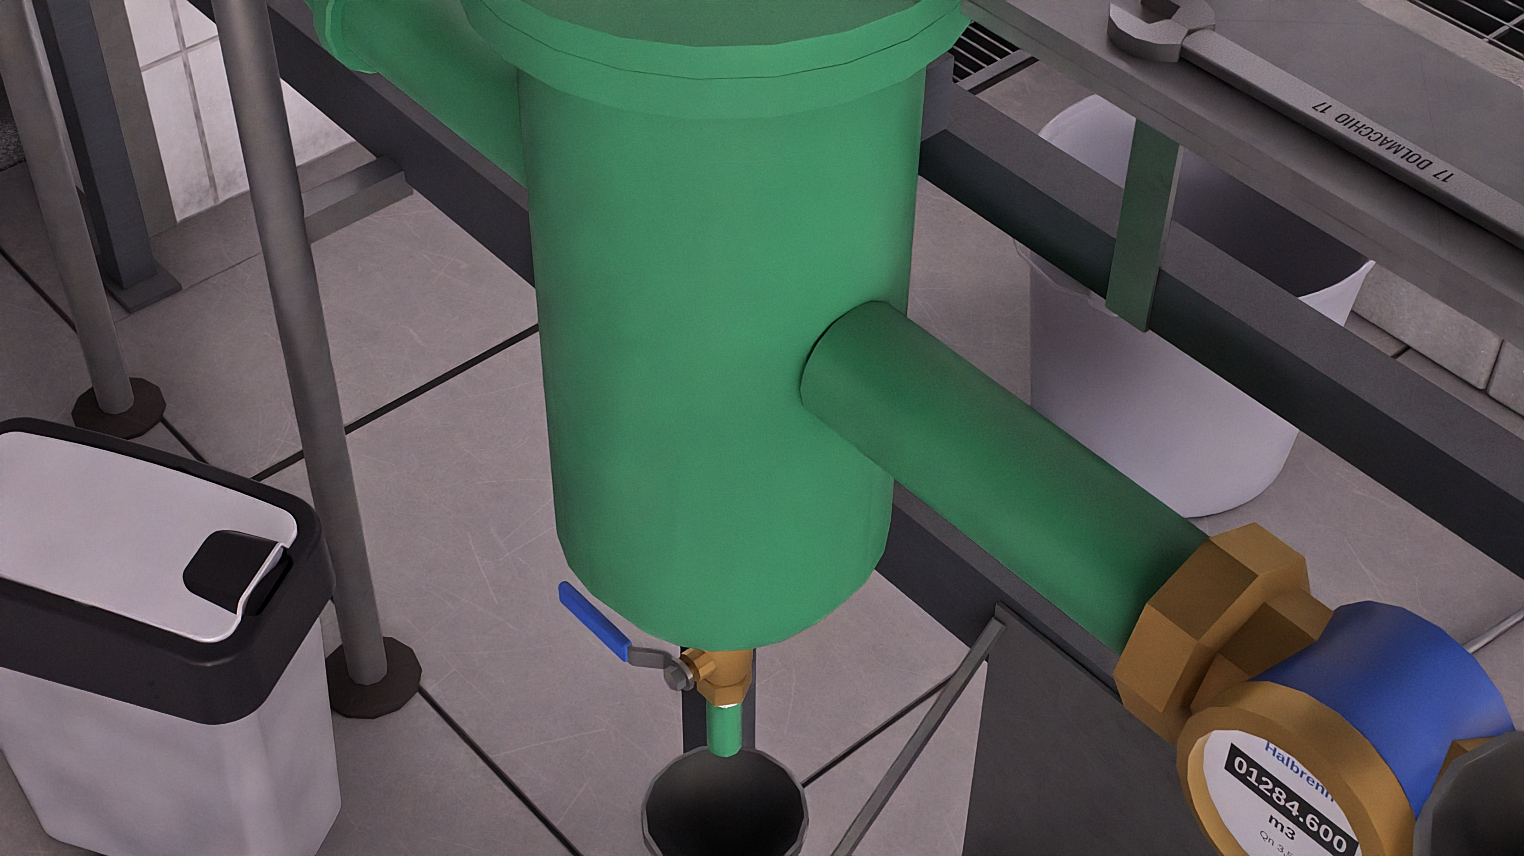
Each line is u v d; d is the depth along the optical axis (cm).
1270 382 89.9
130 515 146.7
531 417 204.8
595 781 173.9
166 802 156.9
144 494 148.1
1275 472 197.3
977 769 124.9
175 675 140.5
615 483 97.7
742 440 93.8
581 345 93.1
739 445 94.0
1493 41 200.1
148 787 156.0
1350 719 73.4
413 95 108.3
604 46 77.3
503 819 171.1
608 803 172.4
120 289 216.5
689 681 115.1
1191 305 91.5
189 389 207.1
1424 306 208.9
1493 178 69.0
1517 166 69.5
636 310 89.3
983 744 122.9
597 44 77.4
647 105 78.6
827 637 185.3
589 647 184.1
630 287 88.5
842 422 90.2
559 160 86.4
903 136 87.6
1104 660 110.7
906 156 88.9
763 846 132.3
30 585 141.8
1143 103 71.9
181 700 142.2
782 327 89.5
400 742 176.5
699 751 131.9
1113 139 197.1
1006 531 84.6
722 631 103.0
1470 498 84.0
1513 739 59.8
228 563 144.1
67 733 154.0
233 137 224.2
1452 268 64.7
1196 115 70.1
